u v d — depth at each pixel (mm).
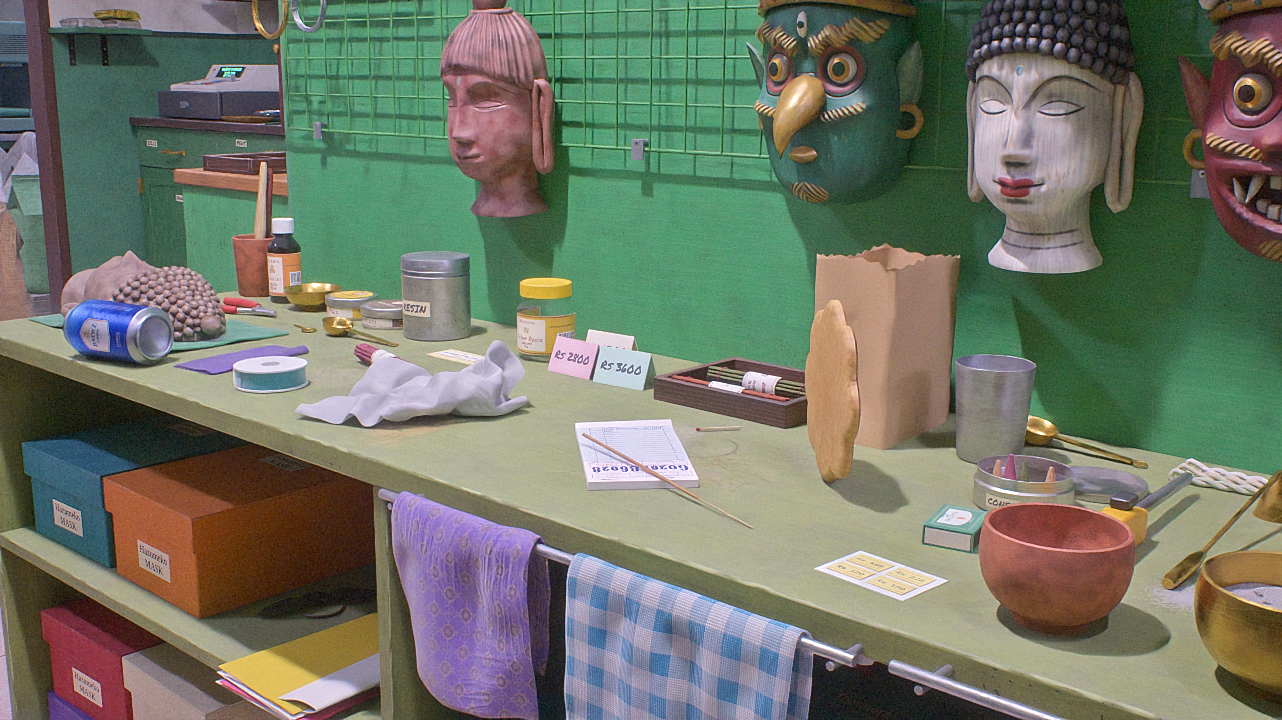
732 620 795
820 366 1032
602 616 868
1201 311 1091
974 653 730
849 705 1207
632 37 1464
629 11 1445
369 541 1589
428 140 1732
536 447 1125
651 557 885
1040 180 1077
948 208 1233
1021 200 1090
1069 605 730
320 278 1953
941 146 1228
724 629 797
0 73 6502
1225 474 1053
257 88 4482
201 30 4901
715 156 1411
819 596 808
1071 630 755
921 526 937
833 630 790
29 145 5721
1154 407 1131
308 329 1627
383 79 1776
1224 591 668
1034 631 760
